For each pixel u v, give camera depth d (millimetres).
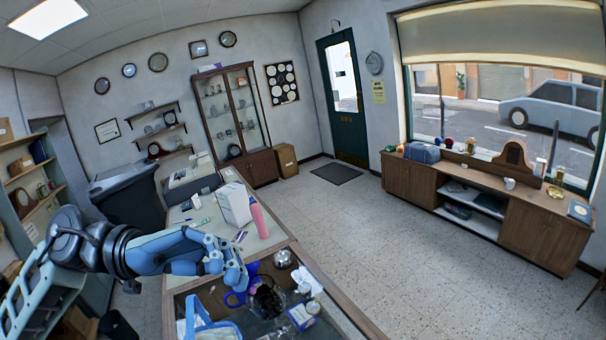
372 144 3100
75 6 954
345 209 2659
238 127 3197
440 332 1091
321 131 4226
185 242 217
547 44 826
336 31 2801
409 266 1679
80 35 1470
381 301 1462
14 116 1118
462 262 1521
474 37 1392
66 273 183
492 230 1589
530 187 1239
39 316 149
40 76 1590
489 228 1624
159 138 3054
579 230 731
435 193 2028
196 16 2477
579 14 443
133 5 1513
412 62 2120
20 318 118
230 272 198
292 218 2720
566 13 545
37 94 1543
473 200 1678
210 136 3052
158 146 2927
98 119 2526
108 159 2753
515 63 1155
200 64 3006
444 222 2016
